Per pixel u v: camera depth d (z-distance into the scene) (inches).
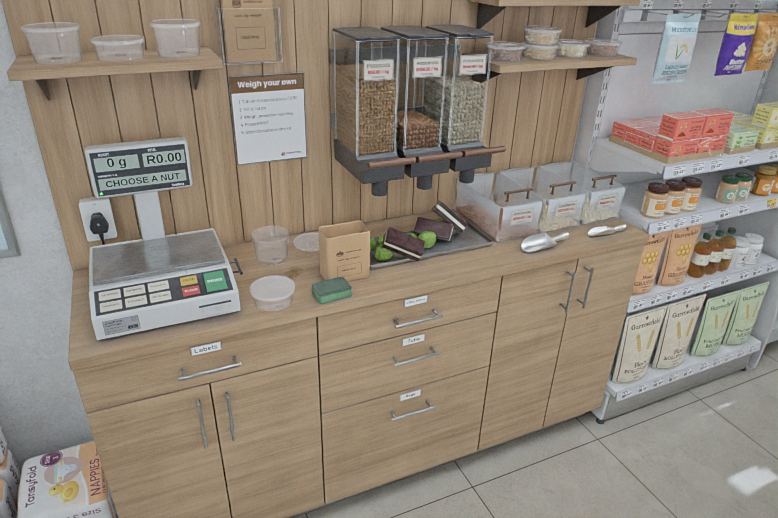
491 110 79.11
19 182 59.56
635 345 89.99
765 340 104.57
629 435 93.42
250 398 62.58
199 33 55.60
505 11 73.21
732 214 86.31
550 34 69.74
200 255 60.18
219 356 58.49
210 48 60.87
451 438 80.57
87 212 61.80
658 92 87.09
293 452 69.00
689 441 92.53
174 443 61.07
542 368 82.01
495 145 82.06
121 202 64.19
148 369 55.77
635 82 84.27
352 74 62.52
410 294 64.81
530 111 81.92
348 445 72.45
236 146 66.76
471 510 80.19
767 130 82.09
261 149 67.94
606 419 95.59
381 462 76.62
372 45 68.04
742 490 84.14
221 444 63.81
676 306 91.48
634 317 88.04
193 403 59.77
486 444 84.72
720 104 94.10
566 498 82.32
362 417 71.20
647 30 80.84
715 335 98.33
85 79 57.33
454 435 80.54
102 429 56.64
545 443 91.50
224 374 59.74
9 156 58.11
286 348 61.56
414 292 64.92
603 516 79.79
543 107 82.56
